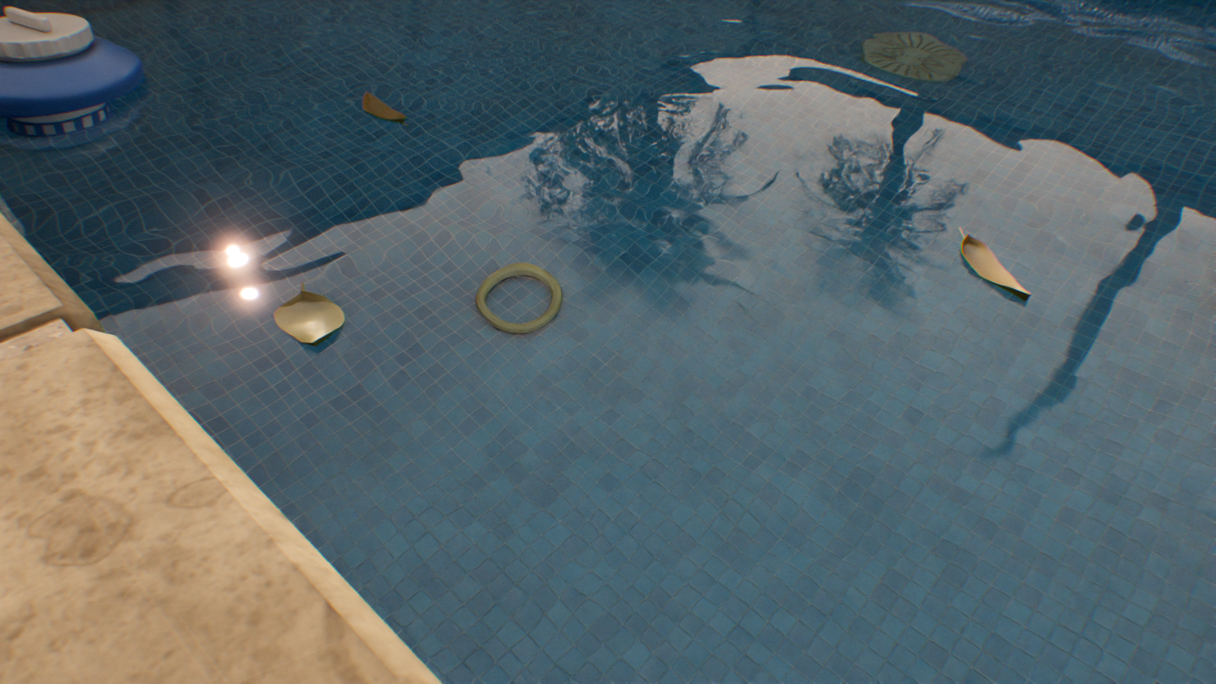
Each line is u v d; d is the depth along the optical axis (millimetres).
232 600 202
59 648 190
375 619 206
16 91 730
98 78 768
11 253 334
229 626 196
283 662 189
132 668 187
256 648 192
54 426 251
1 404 258
